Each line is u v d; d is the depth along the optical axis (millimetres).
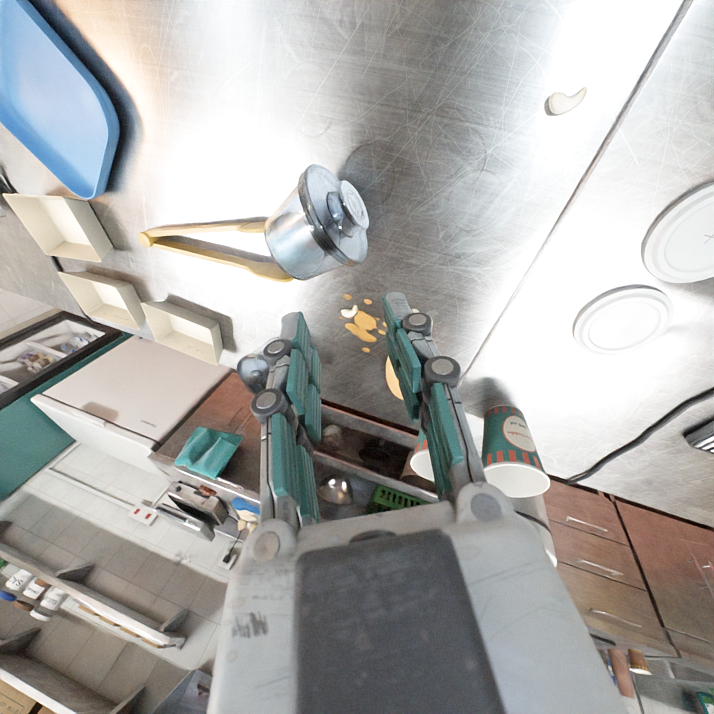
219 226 353
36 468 1815
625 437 418
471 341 388
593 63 198
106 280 506
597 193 246
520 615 54
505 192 266
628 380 355
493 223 287
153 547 1651
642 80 197
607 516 1603
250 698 51
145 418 1628
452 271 332
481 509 70
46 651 1271
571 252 282
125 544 1638
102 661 1282
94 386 1733
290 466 97
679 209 231
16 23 284
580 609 1238
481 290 337
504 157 249
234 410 1759
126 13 256
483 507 70
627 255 269
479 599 57
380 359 461
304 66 248
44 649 1274
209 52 260
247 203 350
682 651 1143
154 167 354
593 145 227
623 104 207
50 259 545
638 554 1461
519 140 239
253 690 52
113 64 288
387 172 285
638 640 1155
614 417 400
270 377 126
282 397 109
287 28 234
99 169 351
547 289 313
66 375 1834
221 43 253
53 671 1225
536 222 275
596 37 190
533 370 389
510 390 424
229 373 2053
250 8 231
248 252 399
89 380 1760
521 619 54
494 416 436
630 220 251
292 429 118
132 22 260
